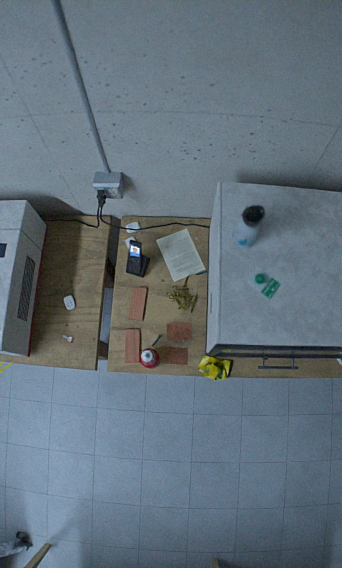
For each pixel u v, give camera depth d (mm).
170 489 2011
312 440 2083
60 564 1860
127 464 2051
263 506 1976
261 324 1012
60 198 1473
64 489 2001
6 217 1300
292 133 1007
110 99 907
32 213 1385
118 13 637
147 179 1319
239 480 2024
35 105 918
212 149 1121
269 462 2052
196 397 2162
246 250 1071
